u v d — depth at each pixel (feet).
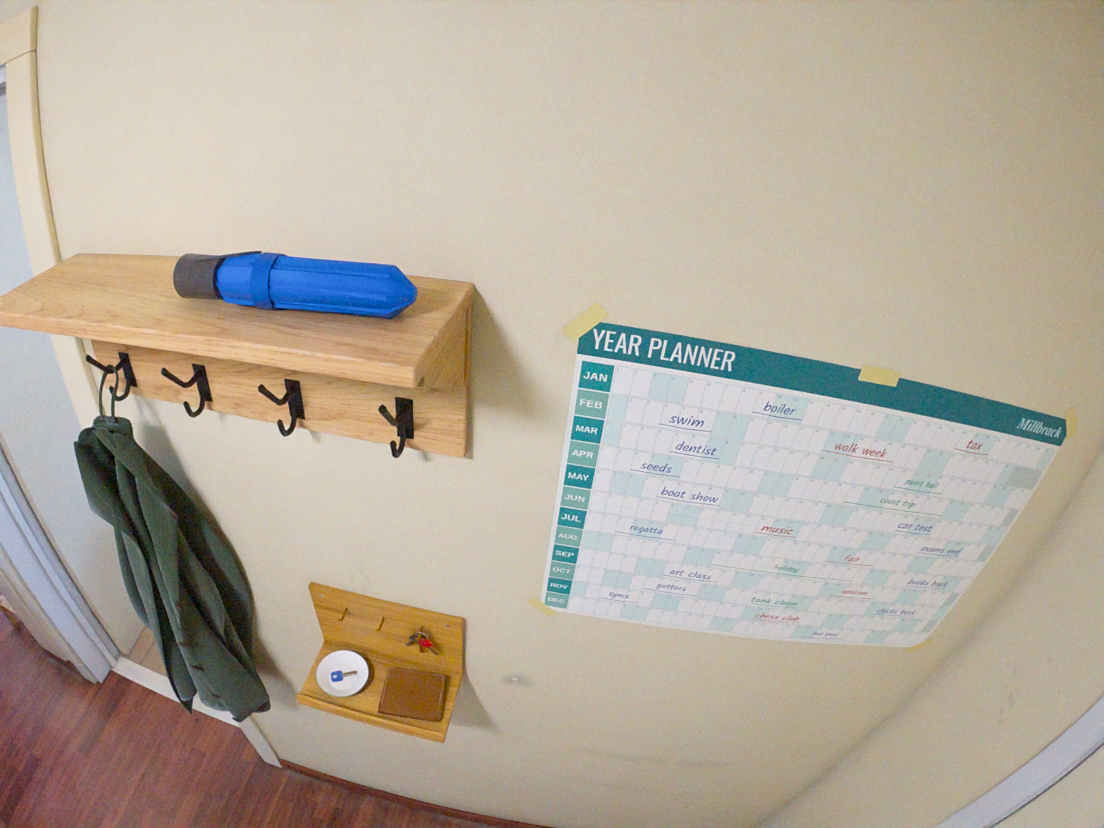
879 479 2.026
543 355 1.985
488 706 3.496
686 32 1.321
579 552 2.503
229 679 3.080
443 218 1.759
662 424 2.058
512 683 3.266
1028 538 2.059
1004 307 1.540
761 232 1.611
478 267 1.838
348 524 2.669
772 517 2.218
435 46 1.447
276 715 4.397
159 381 2.290
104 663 5.620
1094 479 1.756
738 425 2.005
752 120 1.428
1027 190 1.299
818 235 1.577
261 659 3.764
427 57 1.469
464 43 1.433
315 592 2.991
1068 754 1.406
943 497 2.015
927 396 1.791
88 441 2.201
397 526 2.613
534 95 1.498
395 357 1.396
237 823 4.607
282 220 1.836
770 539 2.285
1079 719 1.426
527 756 3.897
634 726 3.383
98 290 1.666
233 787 4.938
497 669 3.196
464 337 1.908
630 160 1.564
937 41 1.142
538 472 2.286
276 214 1.826
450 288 1.804
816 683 2.871
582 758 3.785
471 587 2.779
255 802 4.857
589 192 1.641
